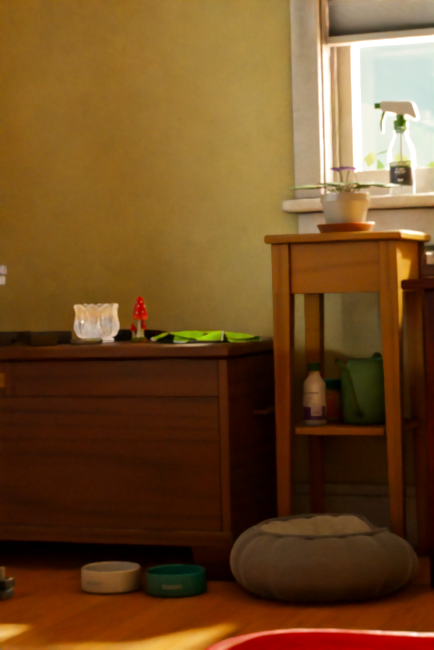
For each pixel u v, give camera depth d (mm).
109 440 3198
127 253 3685
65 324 3745
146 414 3168
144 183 3665
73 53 3718
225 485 3114
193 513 3139
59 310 3749
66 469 3232
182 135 3630
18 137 3774
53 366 3236
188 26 3617
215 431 3119
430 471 2986
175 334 3227
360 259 3142
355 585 2840
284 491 3204
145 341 3329
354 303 3501
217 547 3118
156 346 3147
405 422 3254
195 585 2973
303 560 2843
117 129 3685
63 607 2897
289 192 3546
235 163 3588
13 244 3786
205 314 3623
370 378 3224
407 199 3405
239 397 3175
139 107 3665
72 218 3731
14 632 2690
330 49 3564
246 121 3576
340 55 3572
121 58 3677
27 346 3271
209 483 3126
